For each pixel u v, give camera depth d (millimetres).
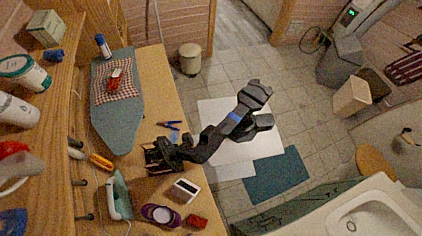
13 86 557
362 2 1669
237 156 982
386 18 1845
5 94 400
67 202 383
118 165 865
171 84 1113
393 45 1851
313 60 2556
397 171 1446
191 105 2086
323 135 1956
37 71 490
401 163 1401
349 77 1983
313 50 2679
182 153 547
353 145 1893
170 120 1000
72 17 796
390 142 1441
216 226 744
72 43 682
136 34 1773
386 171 1304
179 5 1611
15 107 413
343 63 1825
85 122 968
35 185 396
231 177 1706
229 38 2662
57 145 458
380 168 1316
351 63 1768
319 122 2039
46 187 396
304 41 2700
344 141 1920
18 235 335
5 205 373
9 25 615
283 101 2159
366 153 1388
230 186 1678
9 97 405
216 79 2272
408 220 796
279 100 2163
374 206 887
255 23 2910
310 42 2763
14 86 560
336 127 2012
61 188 398
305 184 1680
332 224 772
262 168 1765
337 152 1851
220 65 2385
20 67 448
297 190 1651
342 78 2043
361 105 1710
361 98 1824
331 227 765
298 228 779
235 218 1522
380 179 904
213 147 551
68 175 432
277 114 2071
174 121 976
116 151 818
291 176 1723
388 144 1462
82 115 989
